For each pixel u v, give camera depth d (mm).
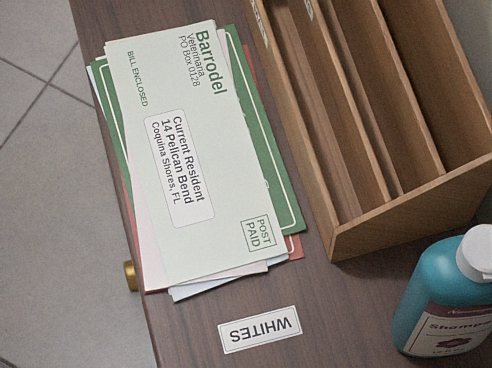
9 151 1765
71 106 1799
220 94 912
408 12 859
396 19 898
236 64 927
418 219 817
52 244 1697
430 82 850
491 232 649
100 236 1702
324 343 831
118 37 947
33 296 1661
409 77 905
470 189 786
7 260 1686
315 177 815
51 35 1856
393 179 879
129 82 917
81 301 1657
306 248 863
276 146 894
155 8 959
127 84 916
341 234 795
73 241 1698
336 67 823
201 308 843
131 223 871
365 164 807
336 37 936
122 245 1695
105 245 1695
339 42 934
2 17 1871
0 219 1715
